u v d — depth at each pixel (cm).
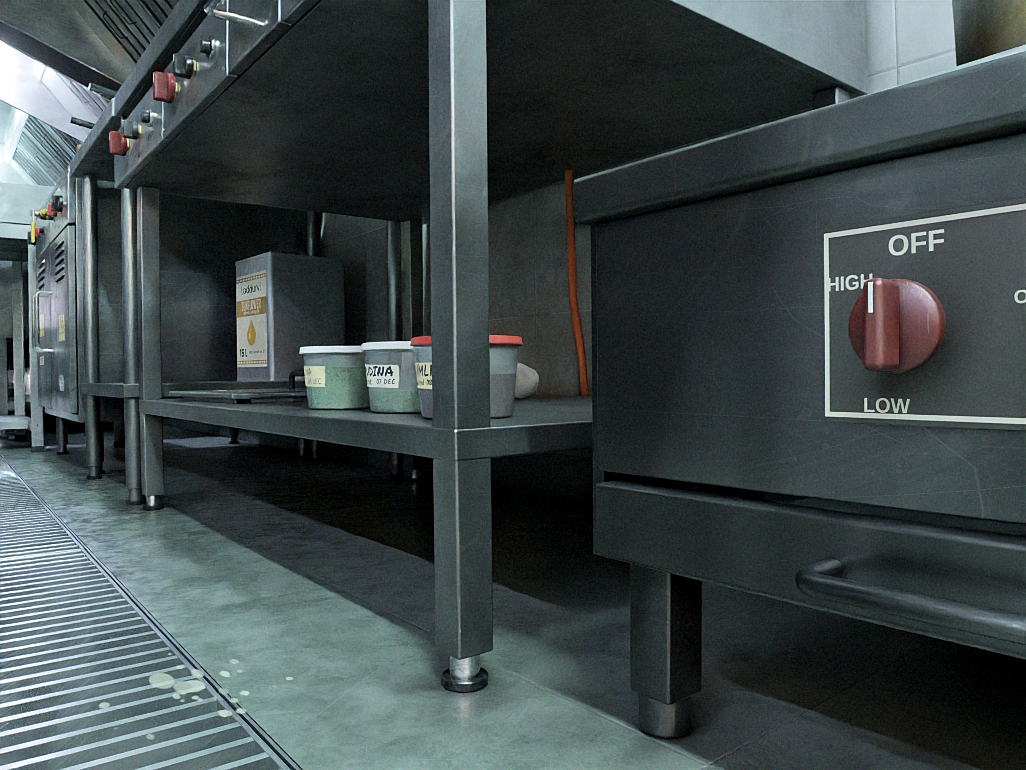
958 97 34.8
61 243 212.3
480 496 65.2
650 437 52.3
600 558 111.4
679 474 50.3
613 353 54.9
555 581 99.4
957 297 36.3
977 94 34.2
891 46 104.9
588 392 152.1
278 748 54.9
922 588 37.3
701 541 48.0
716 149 45.8
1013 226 34.3
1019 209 34.1
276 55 91.1
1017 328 34.3
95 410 200.8
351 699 63.4
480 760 53.1
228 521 141.9
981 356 35.5
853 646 73.8
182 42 119.2
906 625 37.9
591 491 154.9
